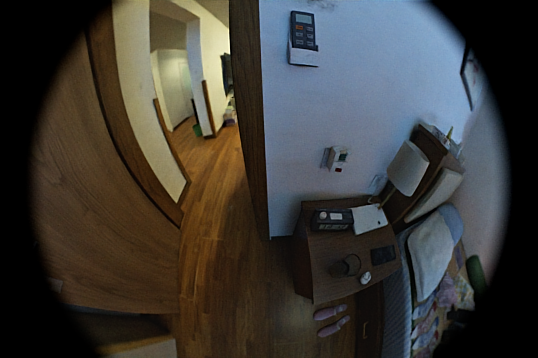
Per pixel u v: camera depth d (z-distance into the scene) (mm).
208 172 1504
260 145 367
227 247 911
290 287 697
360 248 384
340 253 386
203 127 1959
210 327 429
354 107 273
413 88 139
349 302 532
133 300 165
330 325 415
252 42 159
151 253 507
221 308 568
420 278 145
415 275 180
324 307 552
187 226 1017
